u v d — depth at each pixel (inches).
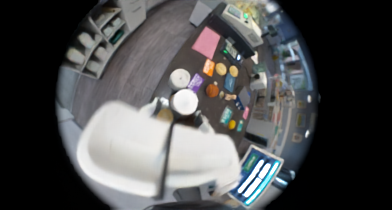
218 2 24.24
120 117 2.25
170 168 1.99
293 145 49.66
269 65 113.90
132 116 2.61
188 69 13.95
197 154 2.83
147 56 43.11
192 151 2.85
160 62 46.01
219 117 16.33
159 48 45.30
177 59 13.27
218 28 15.10
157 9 41.58
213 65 15.67
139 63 41.72
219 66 15.33
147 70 43.63
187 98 7.97
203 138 3.74
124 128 2.08
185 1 49.61
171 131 3.02
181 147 2.77
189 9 51.39
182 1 48.52
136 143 1.99
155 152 2.19
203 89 14.95
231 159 3.35
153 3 33.60
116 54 35.65
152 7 39.02
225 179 2.20
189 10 51.41
